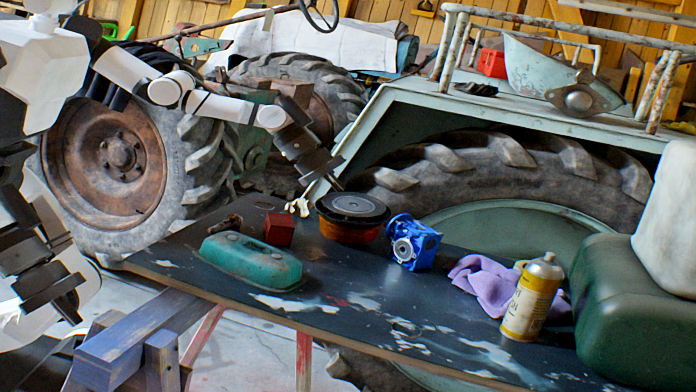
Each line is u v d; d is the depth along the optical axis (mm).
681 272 791
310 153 1354
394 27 4142
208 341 1878
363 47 4096
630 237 1079
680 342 744
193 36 4138
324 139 3445
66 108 2364
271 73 3467
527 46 1988
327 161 1353
